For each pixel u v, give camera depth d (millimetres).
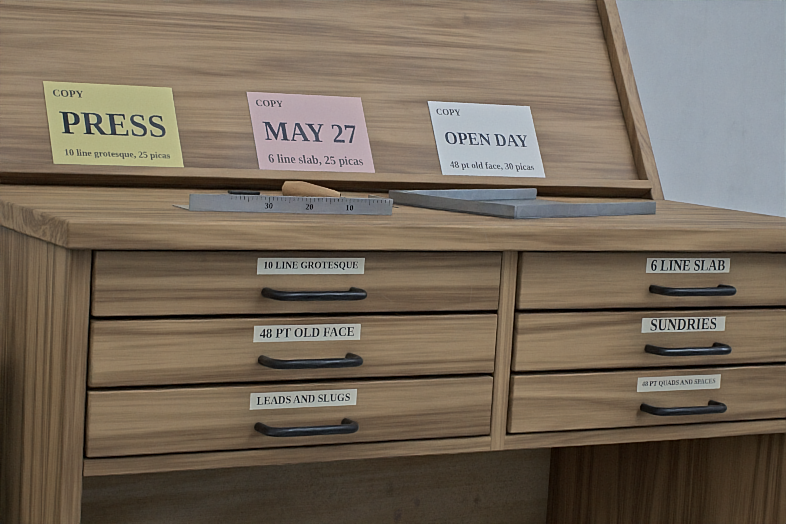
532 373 1781
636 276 1818
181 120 1971
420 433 1712
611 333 1811
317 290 1638
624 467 2289
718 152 2542
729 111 2542
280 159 2013
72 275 1523
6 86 1884
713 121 2530
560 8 2304
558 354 1782
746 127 2561
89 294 1533
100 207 1638
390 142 2096
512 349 1761
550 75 2254
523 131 2197
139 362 1559
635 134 2268
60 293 1542
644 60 2457
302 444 1650
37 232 1564
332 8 2128
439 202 1854
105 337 1541
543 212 1827
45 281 1576
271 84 2046
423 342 1701
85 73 1935
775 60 2573
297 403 1642
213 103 1999
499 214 1803
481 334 1733
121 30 1977
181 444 1589
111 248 1517
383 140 2092
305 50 2086
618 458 2300
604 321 1805
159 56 1988
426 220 1714
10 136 1865
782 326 1924
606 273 1799
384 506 2310
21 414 1635
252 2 2076
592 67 2293
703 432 1893
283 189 1847
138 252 1546
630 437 1845
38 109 1892
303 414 1647
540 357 1771
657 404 1852
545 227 1736
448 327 1713
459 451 1742
